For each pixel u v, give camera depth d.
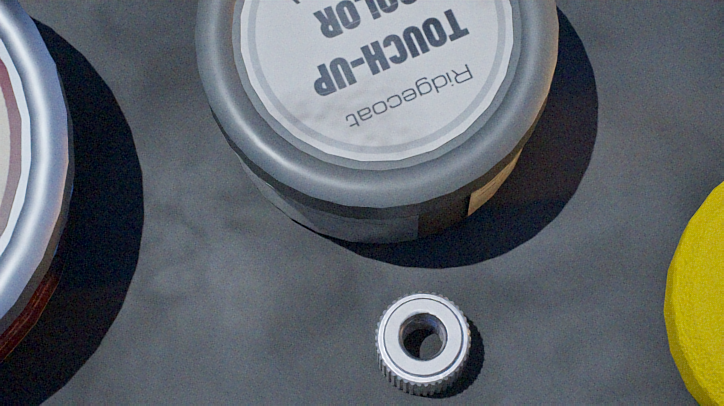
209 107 0.528
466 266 0.515
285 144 0.469
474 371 0.508
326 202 0.469
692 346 0.486
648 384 0.507
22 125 0.479
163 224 0.519
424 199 0.467
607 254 0.516
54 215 0.473
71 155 0.483
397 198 0.466
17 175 0.475
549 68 0.474
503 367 0.508
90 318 0.513
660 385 0.506
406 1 0.479
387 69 0.474
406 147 0.469
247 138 0.470
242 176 0.523
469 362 0.509
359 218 0.477
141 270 0.516
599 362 0.508
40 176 0.474
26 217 0.471
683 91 0.527
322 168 0.467
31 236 0.470
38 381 0.509
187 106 0.528
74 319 0.513
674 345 0.496
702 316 0.485
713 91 0.527
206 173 0.523
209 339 0.511
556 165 0.522
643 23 0.532
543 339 0.510
